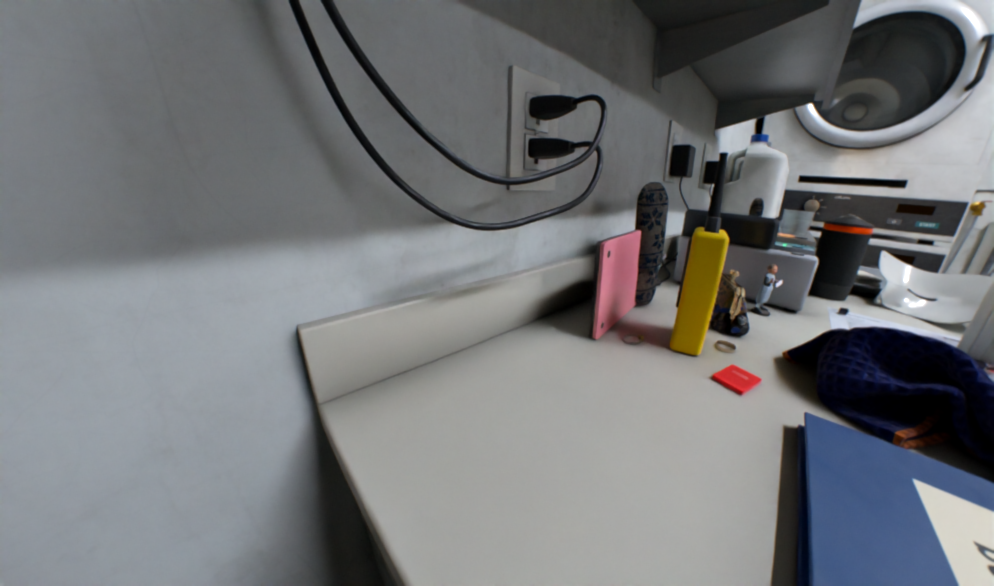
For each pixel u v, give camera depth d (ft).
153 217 0.421
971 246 3.854
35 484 0.378
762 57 1.485
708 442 0.564
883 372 0.582
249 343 0.564
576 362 0.865
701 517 0.418
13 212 0.318
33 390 0.362
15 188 0.314
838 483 0.410
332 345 0.639
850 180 3.606
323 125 0.561
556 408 0.677
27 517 0.376
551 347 0.947
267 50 0.464
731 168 2.774
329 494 0.767
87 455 0.416
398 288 0.778
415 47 0.638
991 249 3.600
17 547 0.373
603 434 0.598
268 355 0.594
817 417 0.554
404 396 0.701
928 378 0.556
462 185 0.832
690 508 0.434
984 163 2.442
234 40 0.430
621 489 0.474
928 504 0.363
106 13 0.329
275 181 0.531
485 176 0.597
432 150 0.742
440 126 0.738
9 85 0.291
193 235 0.463
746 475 0.484
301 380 0.655
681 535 0.395
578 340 0.992
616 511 0.437
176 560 0.536
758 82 1.829
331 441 0.595
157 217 0.424
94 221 0.374
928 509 0.356
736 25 1.144
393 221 0.723
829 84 1.560
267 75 0.475
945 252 2.770
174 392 0.489
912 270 1.383
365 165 0.641
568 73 1.001
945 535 0.321
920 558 0.301
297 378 0.647
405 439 0.574
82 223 0.366
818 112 3.293
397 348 0.759
